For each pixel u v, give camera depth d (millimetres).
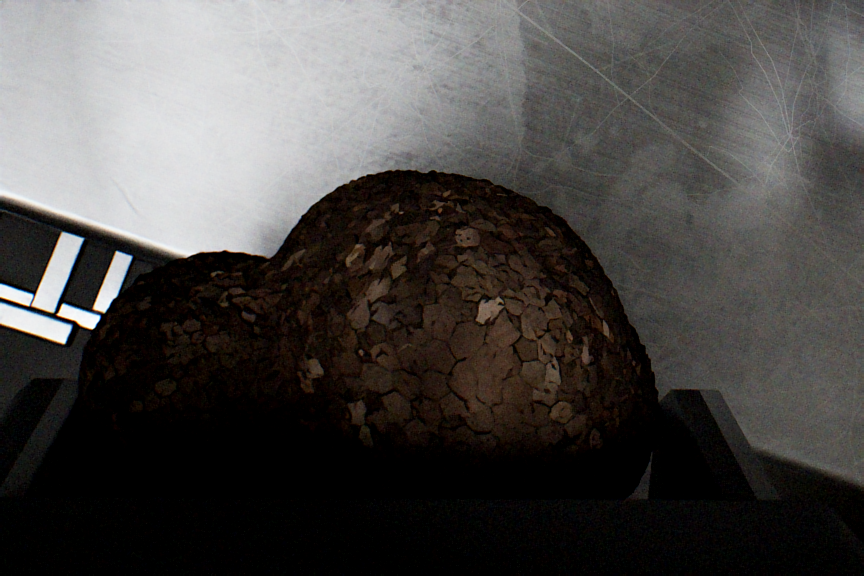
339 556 151
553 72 366
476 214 205
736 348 365
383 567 150
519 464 196
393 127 354
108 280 794
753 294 368
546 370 196
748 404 363
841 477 366
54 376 1150
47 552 147
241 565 148
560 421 197
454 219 203
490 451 194
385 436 194
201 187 342
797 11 384
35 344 1151
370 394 194
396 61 357
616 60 370
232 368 200
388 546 153
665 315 362
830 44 384
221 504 157
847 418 368
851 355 371
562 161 363
